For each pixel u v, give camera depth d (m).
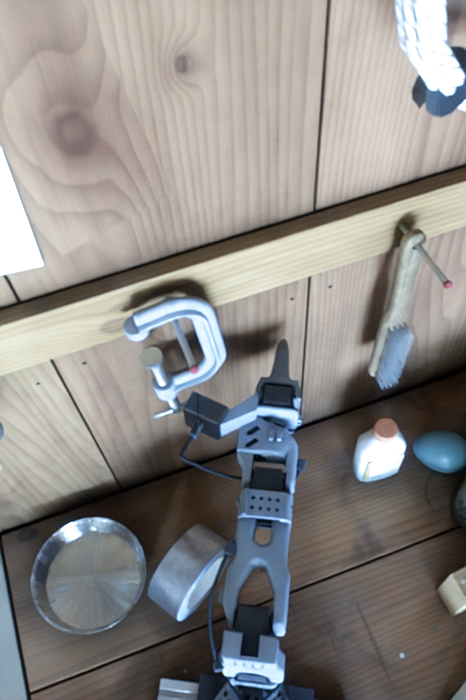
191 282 0.627
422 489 0.973
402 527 0.946
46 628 0.898
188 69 0.470
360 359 0.925
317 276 0.729
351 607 0.894
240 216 0.609
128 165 0.519
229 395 0.877
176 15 0.435
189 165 0.540
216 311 0.716
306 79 0.512
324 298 0.769
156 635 0.887
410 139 0.606
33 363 0.643
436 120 0.597
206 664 0.867
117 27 0.428
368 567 0.920
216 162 0.548
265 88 0.505
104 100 0.467
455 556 0.922
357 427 1.028
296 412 0.713
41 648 0.886
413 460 0.997
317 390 0.957
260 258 0.634
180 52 0.457
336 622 0.886
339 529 0.949
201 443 0.965
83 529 0.942
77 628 0.880
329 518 0.958
